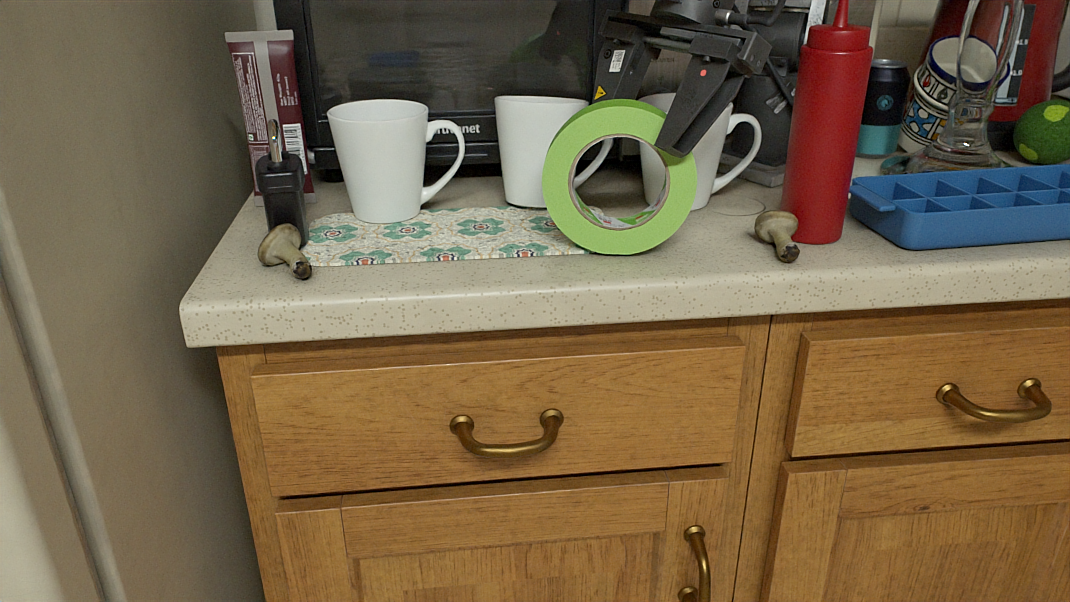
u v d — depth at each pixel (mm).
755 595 824
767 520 782
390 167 704
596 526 734
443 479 692
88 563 513
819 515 759
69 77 518
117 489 556
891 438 728
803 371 690
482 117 815
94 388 529
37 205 469
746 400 717
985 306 702
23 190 455
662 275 637
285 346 643
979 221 670
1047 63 939
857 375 693
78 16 537
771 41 834
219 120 852
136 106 626
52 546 467
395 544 717
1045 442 778
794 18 828
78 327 511
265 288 618
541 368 655
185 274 717
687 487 726
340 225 733
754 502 770
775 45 834
